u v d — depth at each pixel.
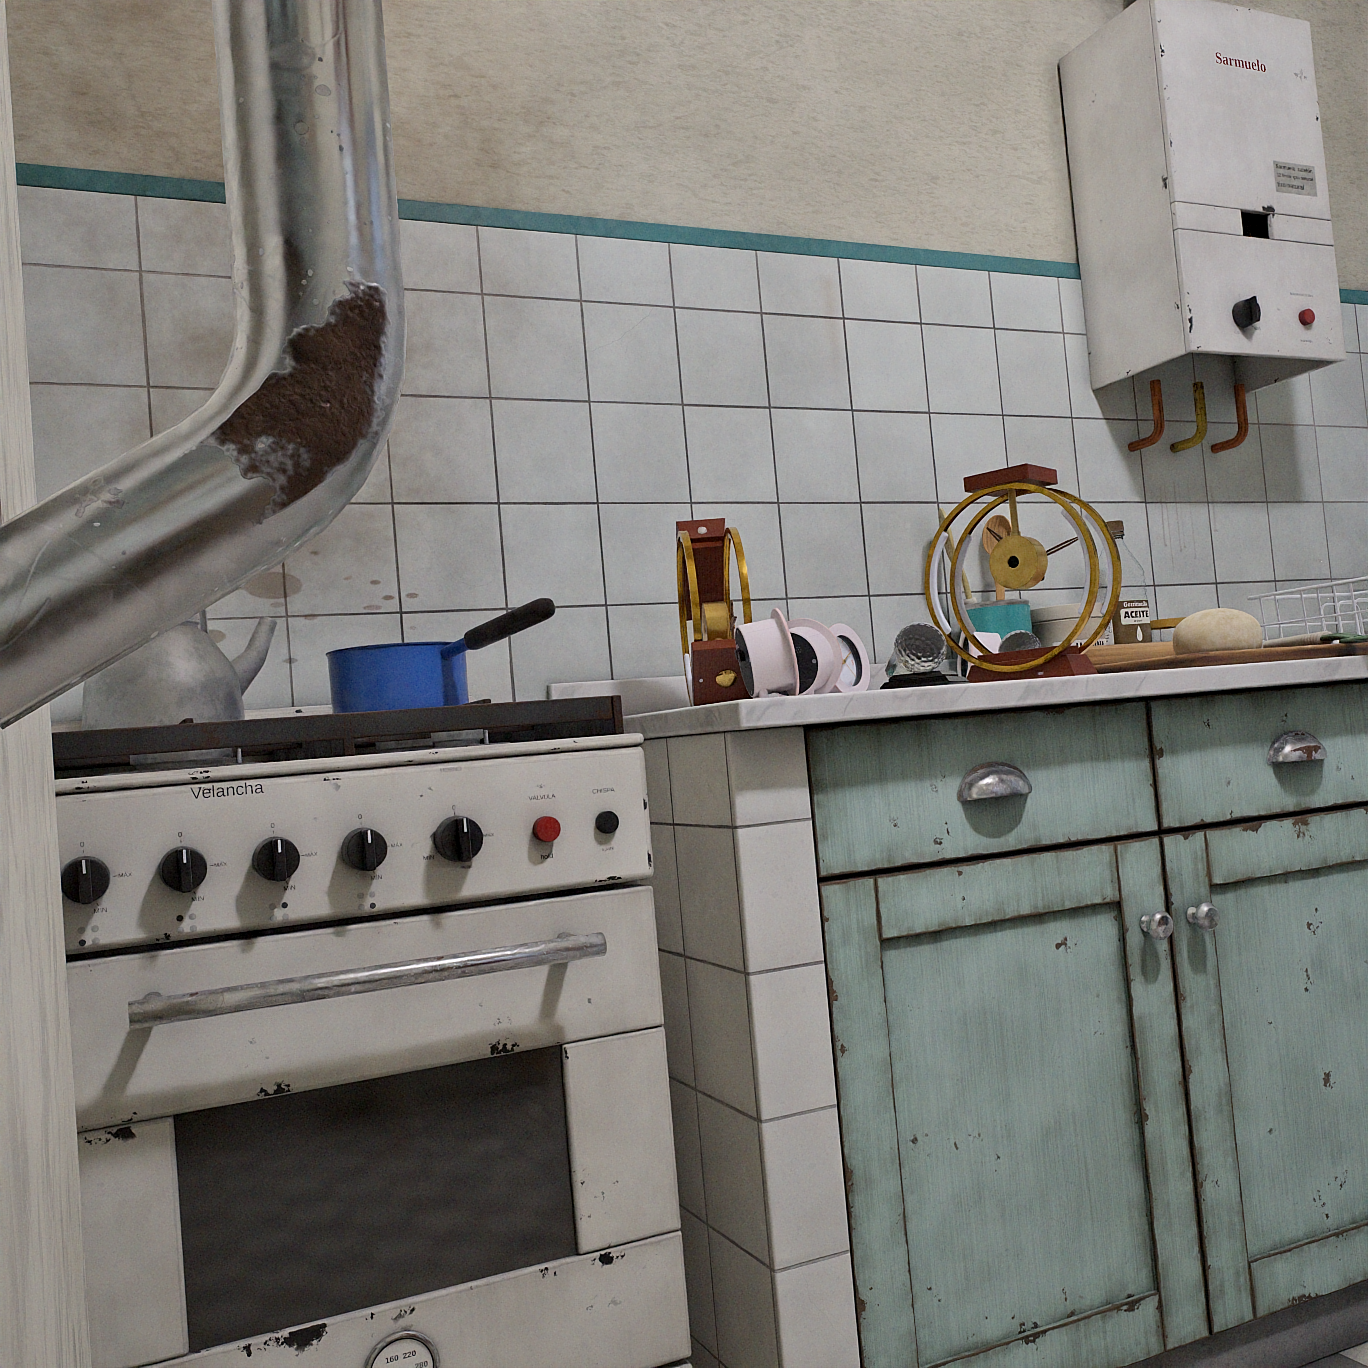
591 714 1.291
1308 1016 1.670
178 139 1.710
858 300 2.119
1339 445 2.556
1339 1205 1.668
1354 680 1.876
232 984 1.108
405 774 1.181
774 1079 1.340
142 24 1.703
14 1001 0.248
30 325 1.614
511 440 1.858
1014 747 1.502
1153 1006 1.557
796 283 2.073
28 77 1.641
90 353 1.639
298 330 0.177
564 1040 1.223
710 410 1.993
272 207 0.178
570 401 1.900
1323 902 1.697
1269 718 1.671
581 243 1.926
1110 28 2.215
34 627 0.161
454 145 1.865
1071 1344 1.472
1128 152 2.194
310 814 1.144
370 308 0.181
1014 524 1.643
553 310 1.900
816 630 1.567
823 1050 1.366
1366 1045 1.709
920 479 2.142
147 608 0.169
